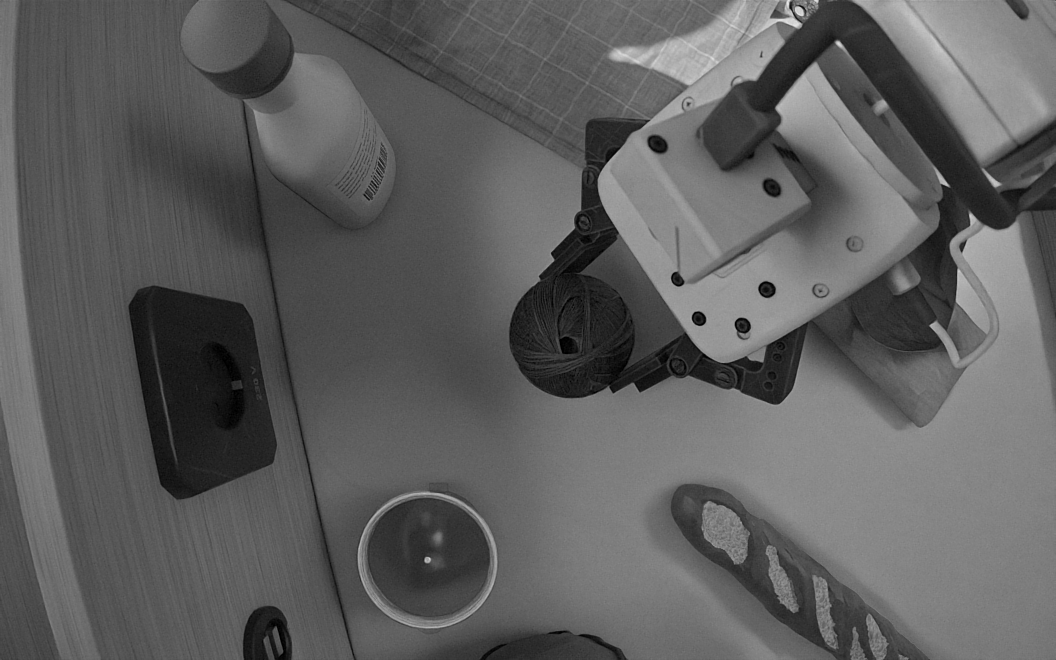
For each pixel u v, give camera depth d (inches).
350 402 12.64
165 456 7.44
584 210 10.18
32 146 6.06
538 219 12.84
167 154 9.30
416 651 12.34
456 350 12.70
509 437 12.59
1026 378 12.61
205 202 10.42
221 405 9.36
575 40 13.02
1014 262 12.76
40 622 6.61
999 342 12.66
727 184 4.76
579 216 10.42
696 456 12.55
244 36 6.40
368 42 13.00
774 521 12.47
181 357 8.10
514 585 12.42
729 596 12.38
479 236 12.83
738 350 8.31
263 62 6.61
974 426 12.55
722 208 4.66
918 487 12.49
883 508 12.47
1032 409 12.56
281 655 9.19
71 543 5.56
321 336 12.72
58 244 6.34
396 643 12.35
